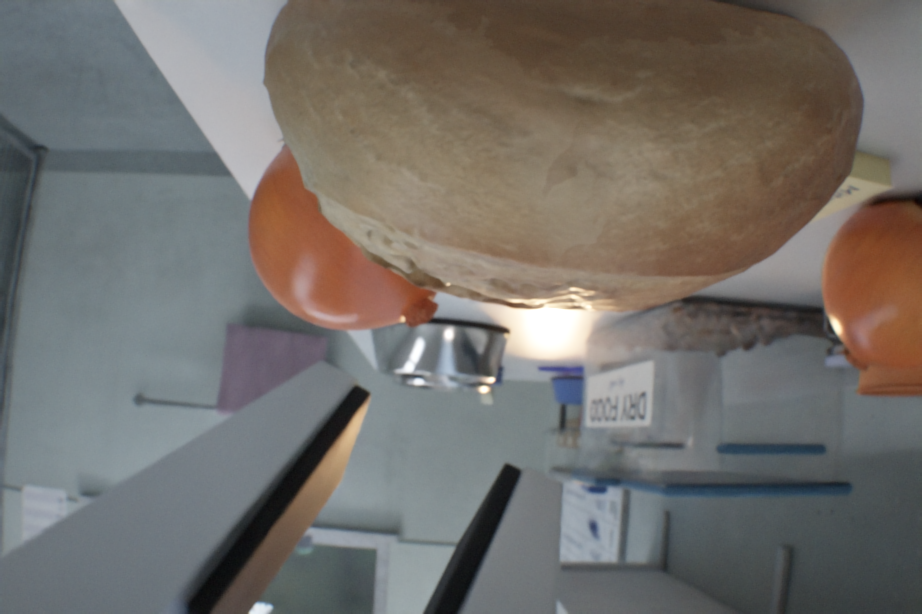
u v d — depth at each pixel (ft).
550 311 2.215
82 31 6.223
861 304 0.950
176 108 8.101
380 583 9.084
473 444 9.123
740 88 0.454
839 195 0.911
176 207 9.432
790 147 0.472
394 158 0.472
